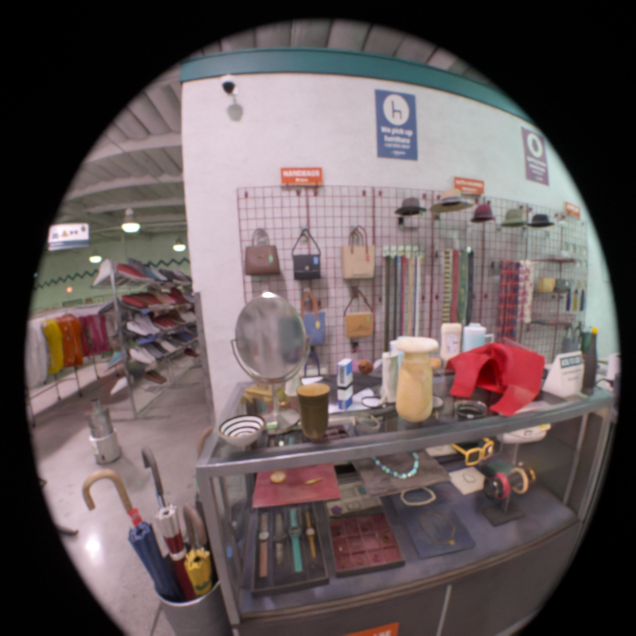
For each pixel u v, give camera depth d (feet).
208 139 6.670
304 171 7.121
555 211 8.588
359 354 8.626
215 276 7.491
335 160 7.287
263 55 6.254
